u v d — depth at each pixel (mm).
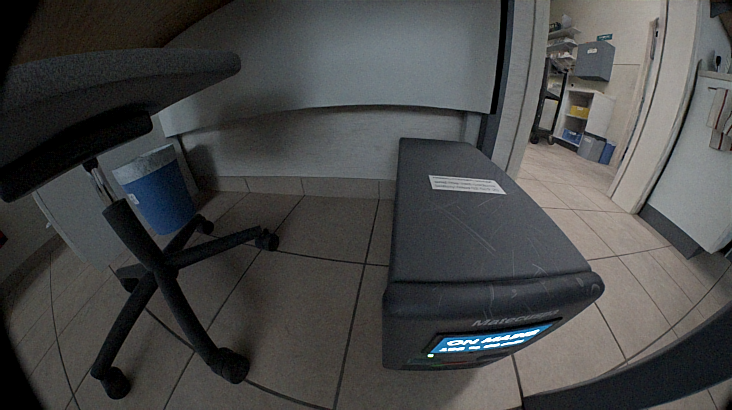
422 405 171
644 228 428
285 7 274
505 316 79
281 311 294
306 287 348
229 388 153
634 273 269
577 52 1419
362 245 462
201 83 170
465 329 89
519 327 87
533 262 100
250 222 523
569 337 209
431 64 342
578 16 1250
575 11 1255
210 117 438
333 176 629
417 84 372
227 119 442
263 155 605
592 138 1380
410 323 85
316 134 549
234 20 277
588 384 71
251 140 573
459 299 83
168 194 405
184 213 480
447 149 321
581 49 1332
